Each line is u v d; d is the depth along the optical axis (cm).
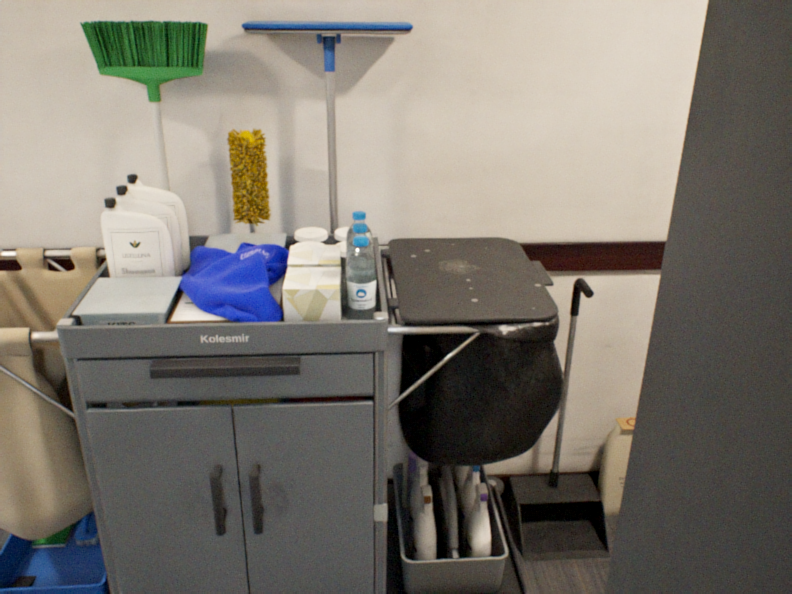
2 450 163.9
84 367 152.0
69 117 195.8
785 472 11.1
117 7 185.7
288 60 194.0
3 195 203.1
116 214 164.5
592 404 246.8
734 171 12.4
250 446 163.1
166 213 175.3
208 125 199.4
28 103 193.6
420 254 188.5
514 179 212.2
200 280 162.1
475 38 195.3
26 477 167.9
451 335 165.5
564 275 226.1
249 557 176.3
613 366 241.2
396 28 178.8
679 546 14.7
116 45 179.8
